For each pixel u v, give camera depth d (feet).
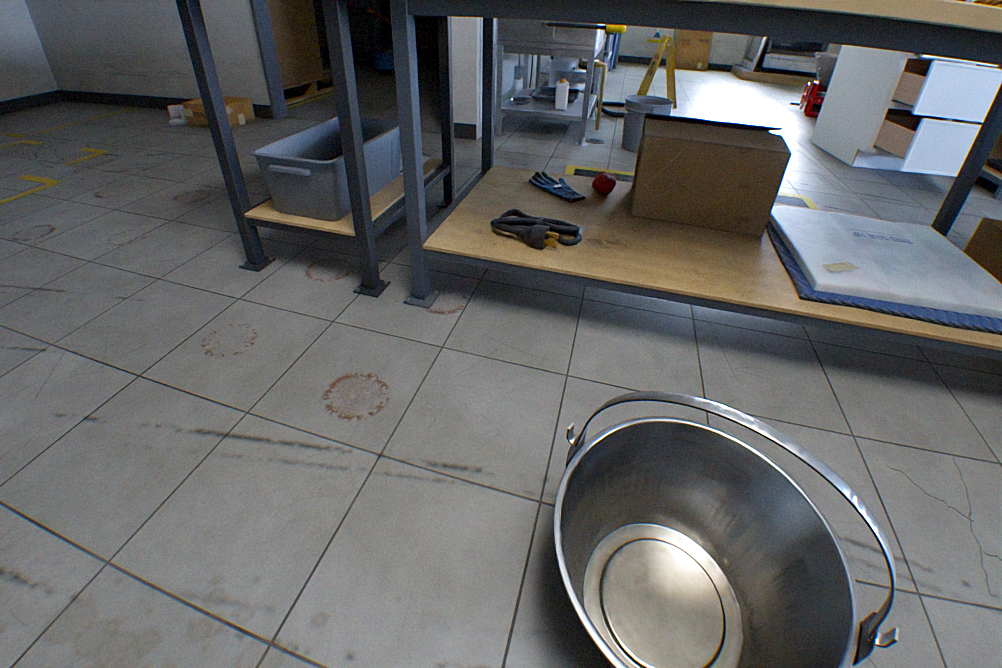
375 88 13.753
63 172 7.110
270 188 4.283
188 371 3.415
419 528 2.455
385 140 4.818
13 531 2.284
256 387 3.307
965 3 2.002
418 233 3.907
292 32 11.447
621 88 15.142
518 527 2.474
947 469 2.756
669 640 1.982
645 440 2.344
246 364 3.508
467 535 2.429
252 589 2.146
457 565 2.291
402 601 2.135
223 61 9.888
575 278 3.691
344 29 3.253
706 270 3.717
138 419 3.001
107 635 1.920
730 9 2.488
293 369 3.482
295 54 11.701
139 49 10.388
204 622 2.005
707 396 3.343
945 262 3.782
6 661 1.783
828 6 2.201
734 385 3.443
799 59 17.785
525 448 2.929
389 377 3.445
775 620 1.864
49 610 1.980
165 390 3.239
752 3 2.301
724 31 2.551
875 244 4.029
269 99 9.993
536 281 4.662
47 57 11.390
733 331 4.022
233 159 4.187
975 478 2.686
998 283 3.465
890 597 1.271
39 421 2.929
